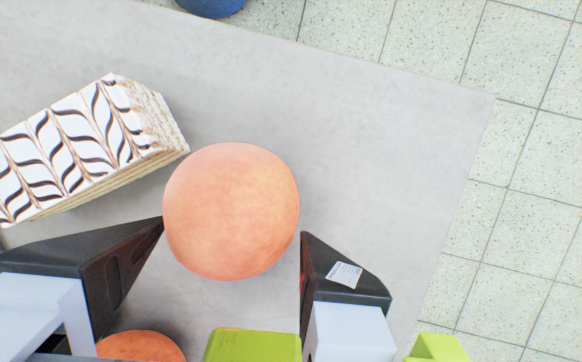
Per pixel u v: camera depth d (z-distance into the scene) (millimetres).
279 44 164
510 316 989
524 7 841
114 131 132
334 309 78
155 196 180
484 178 920
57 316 69
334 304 80
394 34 864
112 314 94
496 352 1011
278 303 189
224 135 173
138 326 195
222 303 190
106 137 133
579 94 872
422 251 180
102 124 132
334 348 68
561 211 928
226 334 60
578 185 913
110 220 184
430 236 178
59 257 78
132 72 169
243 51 165
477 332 1002
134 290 191
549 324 988
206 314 192
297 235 181
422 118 168
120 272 96
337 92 167
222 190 105
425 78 164
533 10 841
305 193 177
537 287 969
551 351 1003
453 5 847
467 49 864
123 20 165
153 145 136
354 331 72
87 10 165
